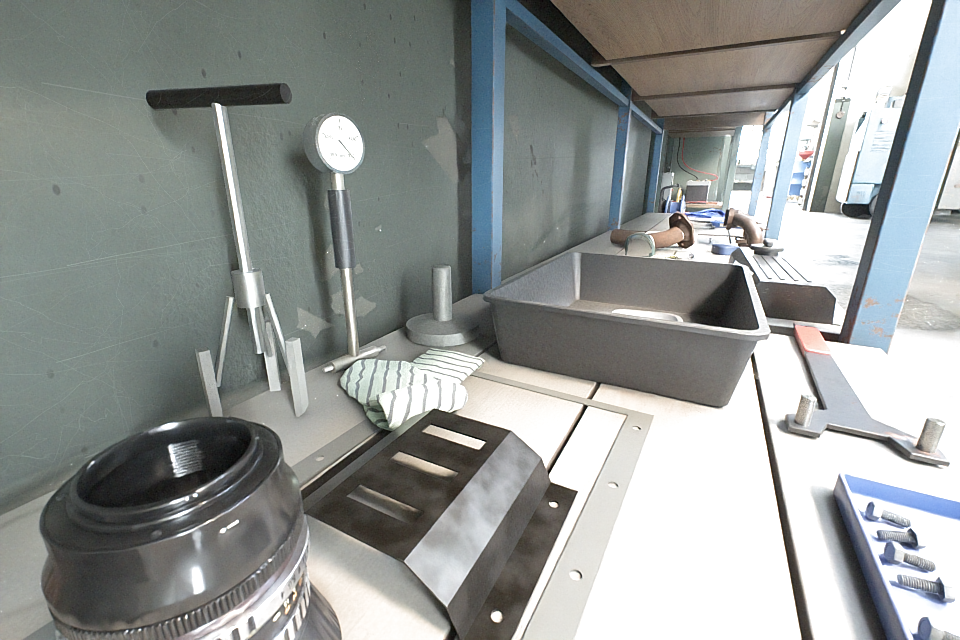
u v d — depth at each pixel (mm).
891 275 534
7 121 299
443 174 780
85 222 344
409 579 235
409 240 720
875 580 221
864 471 322
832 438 363
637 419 389
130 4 349
